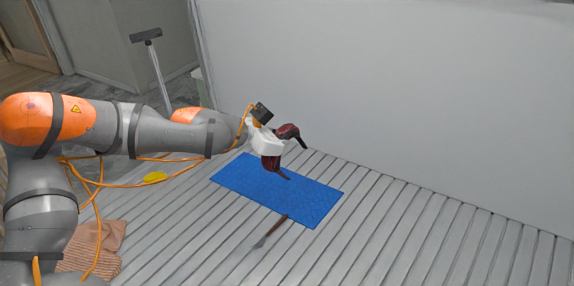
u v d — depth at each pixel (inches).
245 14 60.53
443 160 54.22
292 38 57.74
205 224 55.32
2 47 192.54
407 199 57.17
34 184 29.56
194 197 60.04
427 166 56.37
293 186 60.54
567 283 44.89
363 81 54.61
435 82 48.55
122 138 35.03
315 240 52.42
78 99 32.96
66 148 125.69
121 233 53.57
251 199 58.76
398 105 53.48
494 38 41.74
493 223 52.55
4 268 27.43
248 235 53.66
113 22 135.94
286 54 60.13
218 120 39.34
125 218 57.21
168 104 66.44
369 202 57.06
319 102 61.62
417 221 54.23
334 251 50.22
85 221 57.54
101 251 49.51
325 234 52.58
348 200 57.61
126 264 50.41
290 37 57.85
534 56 40.33
